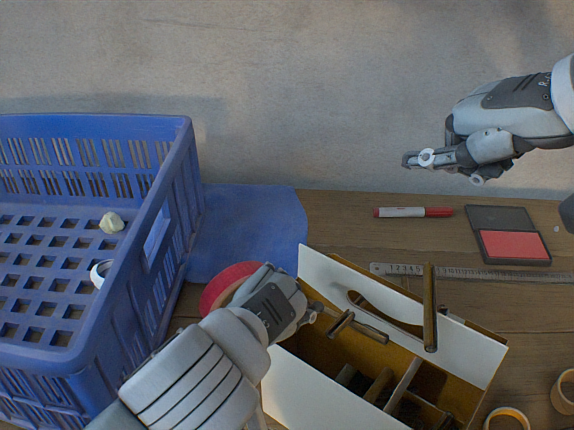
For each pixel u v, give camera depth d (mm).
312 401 437
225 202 814
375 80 785
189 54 775
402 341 412
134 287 495
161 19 739
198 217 755
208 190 844
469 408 407
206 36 754
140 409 234
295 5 715
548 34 708
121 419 238
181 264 671
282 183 933
